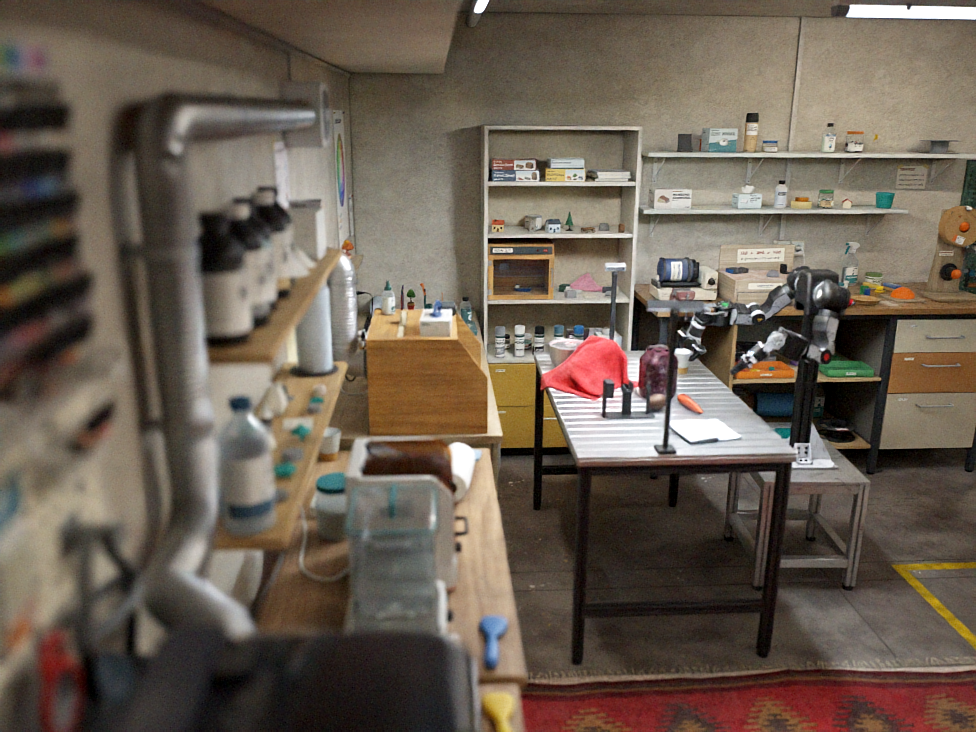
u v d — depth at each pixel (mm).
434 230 4619
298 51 2682
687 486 4325
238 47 1913
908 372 4321
